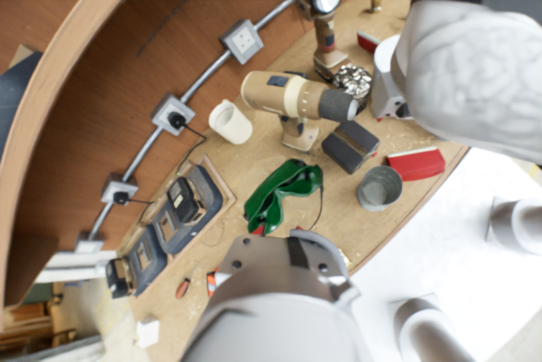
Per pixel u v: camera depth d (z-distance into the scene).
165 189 0.488
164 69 0.362
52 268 0.453
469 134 0.067
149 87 0.368
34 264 0.308
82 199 0.413
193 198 0.407
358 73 0.313
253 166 0.456
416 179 0.295
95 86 0.285
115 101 0.334
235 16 0.368
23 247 0.305
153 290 0.488
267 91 0.248
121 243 0.629
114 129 0.372
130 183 0.470
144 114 0.403
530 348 0.424
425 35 0.066
